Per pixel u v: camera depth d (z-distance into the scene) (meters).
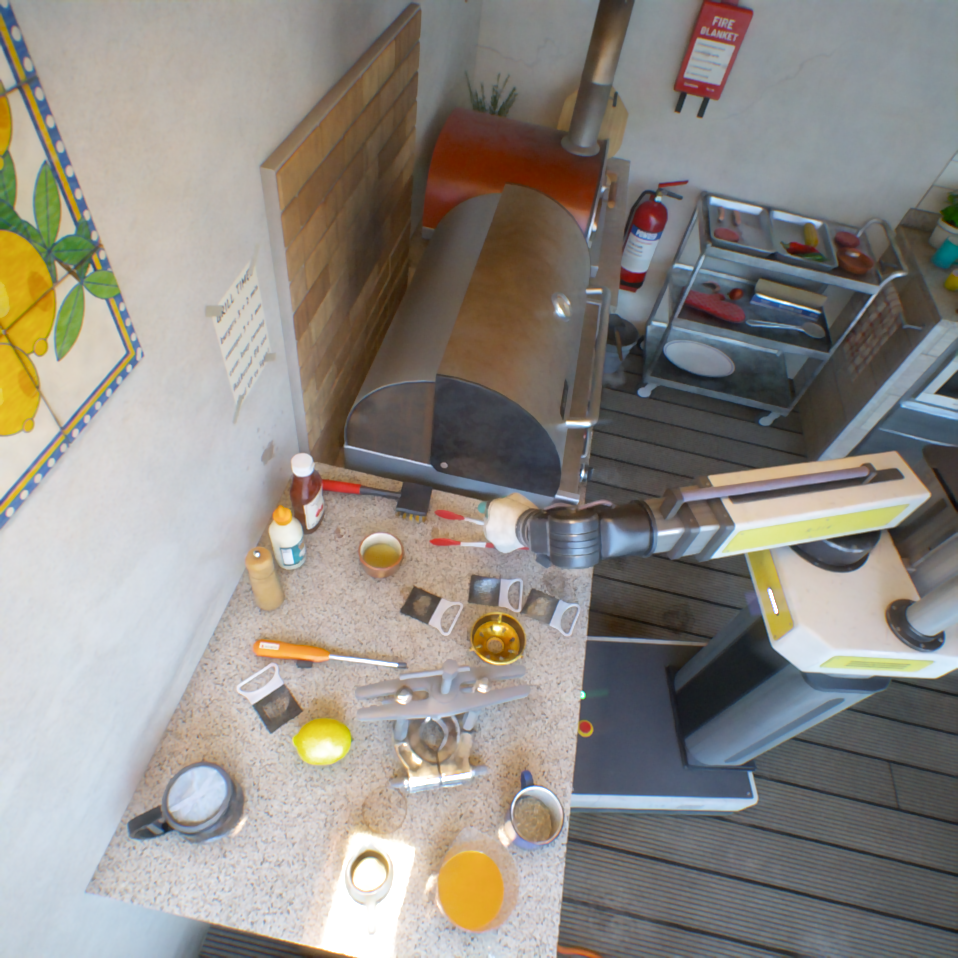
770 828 1.963
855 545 1.002
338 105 1.104
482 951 0.943
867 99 2.345
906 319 2.479
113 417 0.725
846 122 2.414
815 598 0.992
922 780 2.126
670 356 3.070
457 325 1.323
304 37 0.973
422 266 1.642
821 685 1.288
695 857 1.882
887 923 1.847
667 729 1.850
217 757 1.053
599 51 1.728
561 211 1.737
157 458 0.842
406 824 1.032
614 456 2.839
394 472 1.499
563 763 1.126
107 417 0.714
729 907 1.814
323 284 1.249
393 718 0.908
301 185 1.024
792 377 3.362
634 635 2.307
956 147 2.413
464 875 0.959
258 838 0.991
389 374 1.309
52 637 0.708
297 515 1.288
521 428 1.288
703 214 2.609
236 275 0.941
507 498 0.965
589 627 2.302
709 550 0.897
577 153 1.929
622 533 0.846
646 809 1.841
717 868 1.874
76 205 0.580
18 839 0.735
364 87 1.208
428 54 1.739
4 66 0.476
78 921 0.926
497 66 2.483
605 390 3.100
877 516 0.958
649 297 3.152
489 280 1.434
